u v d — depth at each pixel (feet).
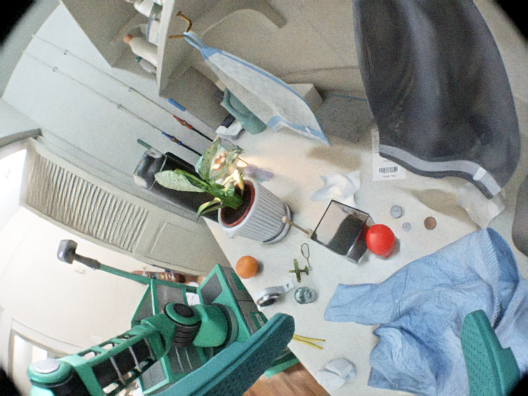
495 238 0.367
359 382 0.656
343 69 1.376
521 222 0.282
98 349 0.620
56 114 1.936
